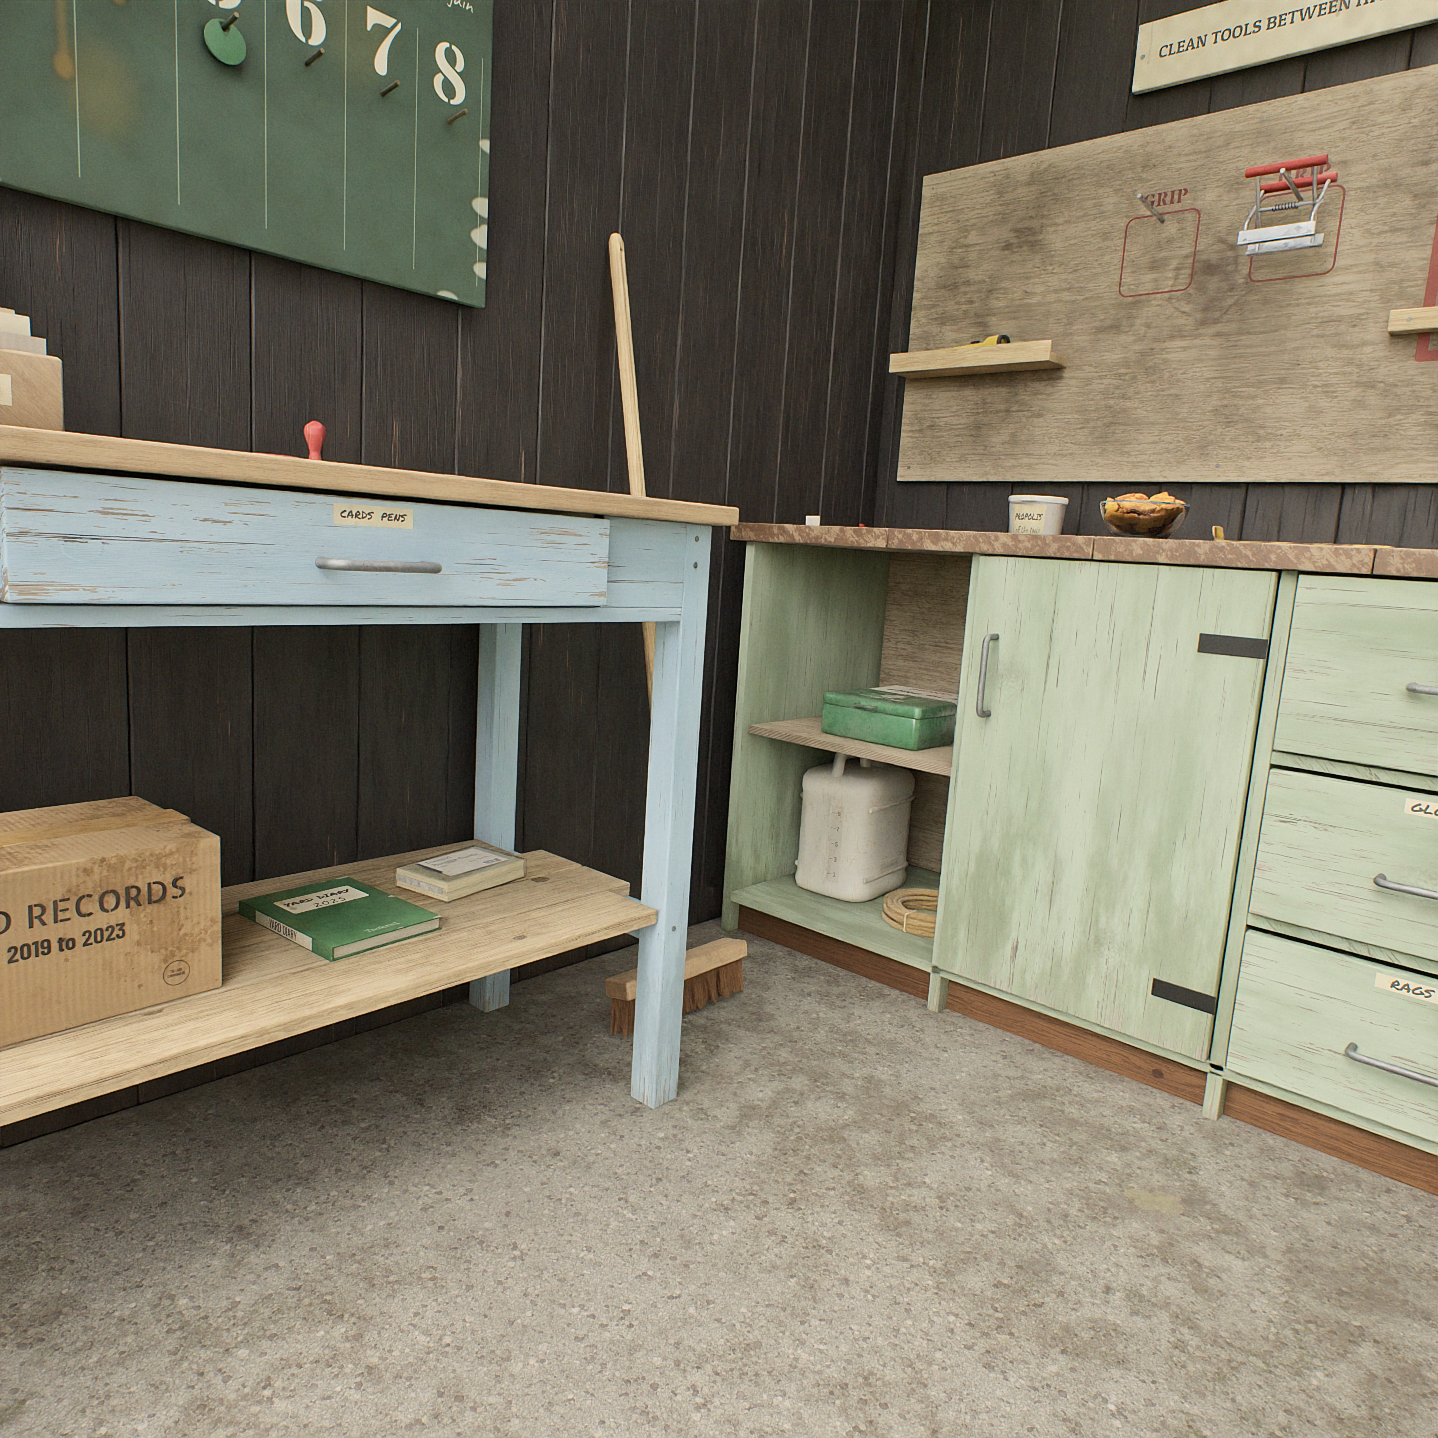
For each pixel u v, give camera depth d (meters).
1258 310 1.893
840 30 2.153
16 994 0.971
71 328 1.228
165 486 0.872
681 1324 1.084
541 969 1.931
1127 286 2.045
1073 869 1.664
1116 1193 1.364
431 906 1.407
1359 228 1.779
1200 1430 0.991
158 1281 1.097
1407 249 1.736
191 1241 1.161
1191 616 1.515
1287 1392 1.045
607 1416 0.964
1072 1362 1.067
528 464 1.739
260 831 1.490
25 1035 0.981
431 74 1.483
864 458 2.446
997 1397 1.015
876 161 2.307
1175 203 1.975
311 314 1.433
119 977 1.040
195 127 1.269
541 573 1.177
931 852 2.436
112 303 1.255
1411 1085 1.372
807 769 2.337
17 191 1.169
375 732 1.603
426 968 1.206
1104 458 2.100
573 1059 1.625
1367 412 1.791
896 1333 1.091
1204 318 1.955
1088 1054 1.721
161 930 1.065
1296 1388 1.051
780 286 2.134
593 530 1.224
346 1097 1.475
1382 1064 1.359
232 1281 1.104
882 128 2.305
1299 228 1.739
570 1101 1.502
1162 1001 1.584
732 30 1.931
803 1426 0.967
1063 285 2.131
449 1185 1.291
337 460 1.492
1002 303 2.222
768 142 2.045
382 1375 0.994
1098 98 2.083
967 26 2.258
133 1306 1.061
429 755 1.681
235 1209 1.220
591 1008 1.807
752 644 2.128
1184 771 1.538
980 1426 0.980
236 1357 1.004
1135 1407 1.014
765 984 1.954
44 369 0.923
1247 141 1.885
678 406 1.974
